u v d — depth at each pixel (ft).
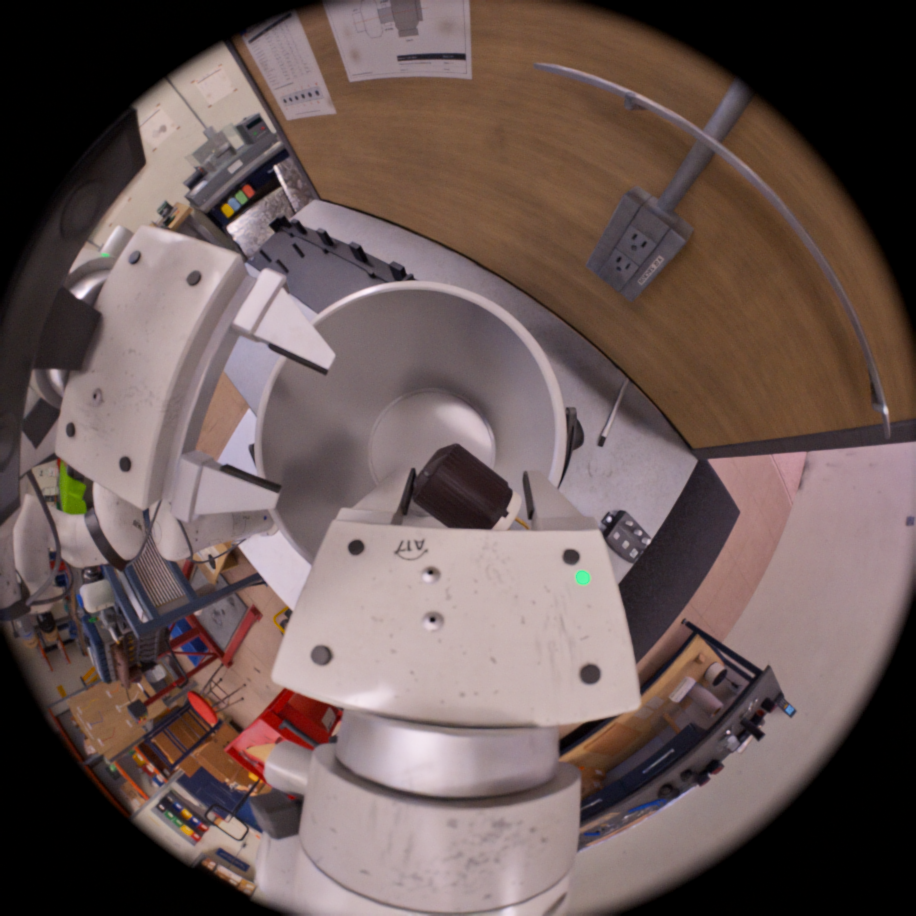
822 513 2.571
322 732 2.067
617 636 0.185
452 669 0.181
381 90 0.413
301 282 1.546
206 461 0.268
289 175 2.105
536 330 1.461
